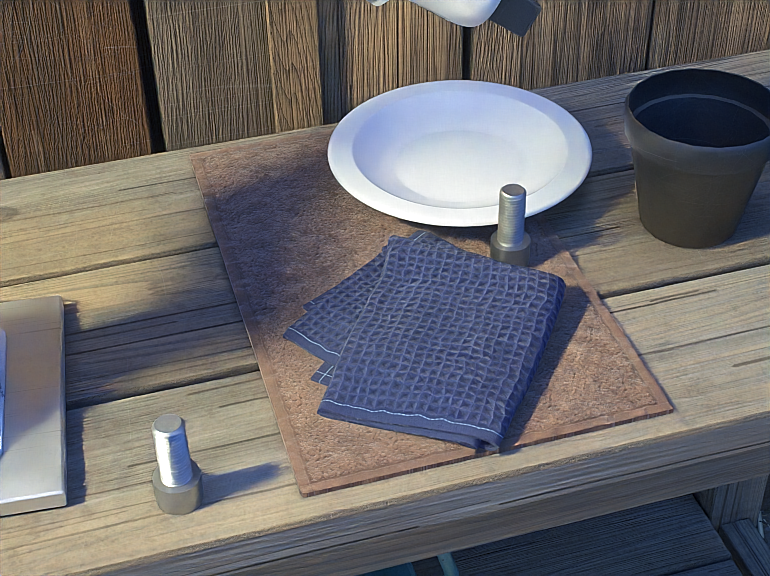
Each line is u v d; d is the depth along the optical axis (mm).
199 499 817
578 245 1021
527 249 984
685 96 1033
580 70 1249
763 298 967
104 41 1094
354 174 1042
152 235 1044
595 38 1231
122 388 905
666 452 867
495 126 1123
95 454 857
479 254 992
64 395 892
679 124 1042
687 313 956
